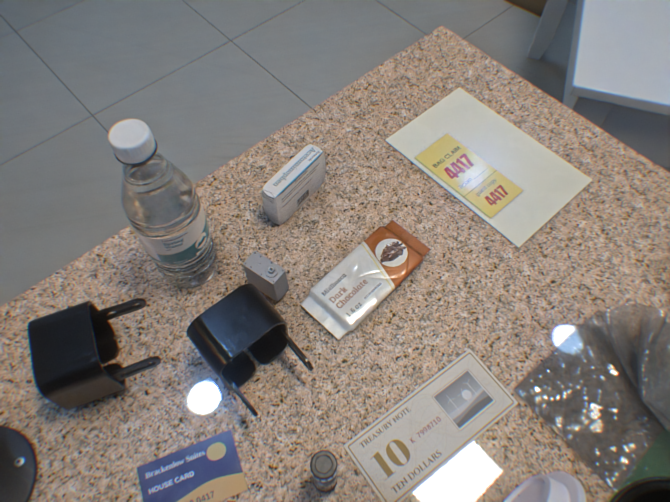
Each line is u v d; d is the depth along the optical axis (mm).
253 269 529
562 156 664
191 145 1848
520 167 652
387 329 546
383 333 544
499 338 542
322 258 588
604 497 468
